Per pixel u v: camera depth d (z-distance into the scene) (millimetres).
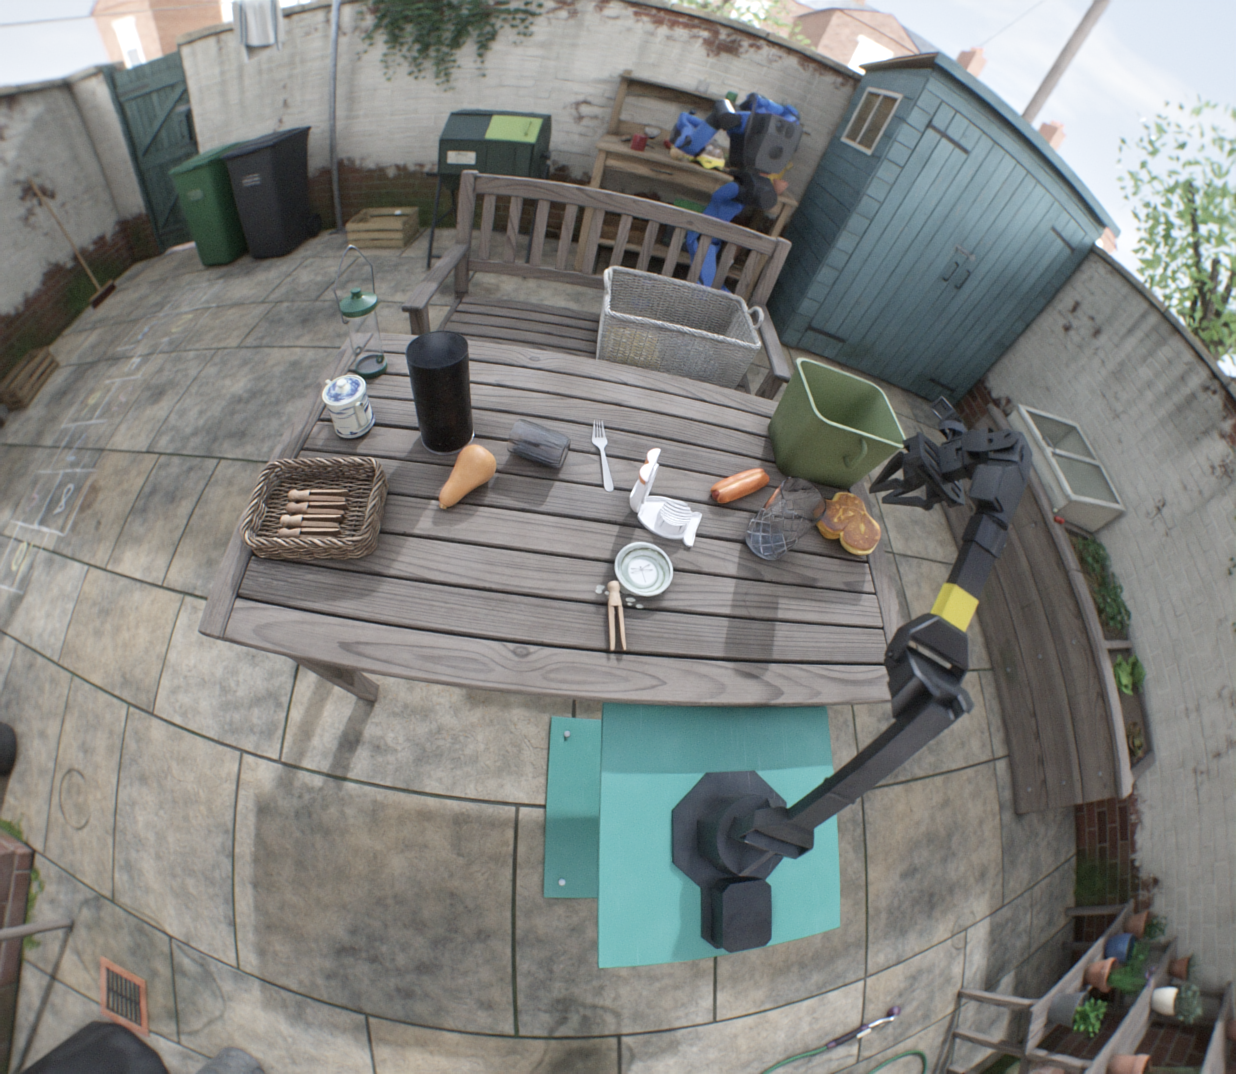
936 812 1376
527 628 626
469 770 1102
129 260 1572
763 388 1392
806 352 2729
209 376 1425
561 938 926
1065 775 1252
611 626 648
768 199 1611
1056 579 1524
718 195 1763
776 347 1383
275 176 1438
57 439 908
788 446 880
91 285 1242
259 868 741
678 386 987
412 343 583
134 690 786
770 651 714
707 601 728
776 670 699
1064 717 1348
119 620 848
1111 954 653
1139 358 1373
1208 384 929
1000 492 387
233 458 1301
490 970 823
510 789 1108
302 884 774
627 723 666
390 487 671
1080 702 1284
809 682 704
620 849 566
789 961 1002
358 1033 568
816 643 746
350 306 619
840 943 1056
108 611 834
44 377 918
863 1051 809
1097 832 1319
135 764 680
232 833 756
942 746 1532
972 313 2228
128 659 816
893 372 2775
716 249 2129
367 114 1583
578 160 2191
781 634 736
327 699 1064
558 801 1115
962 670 416
